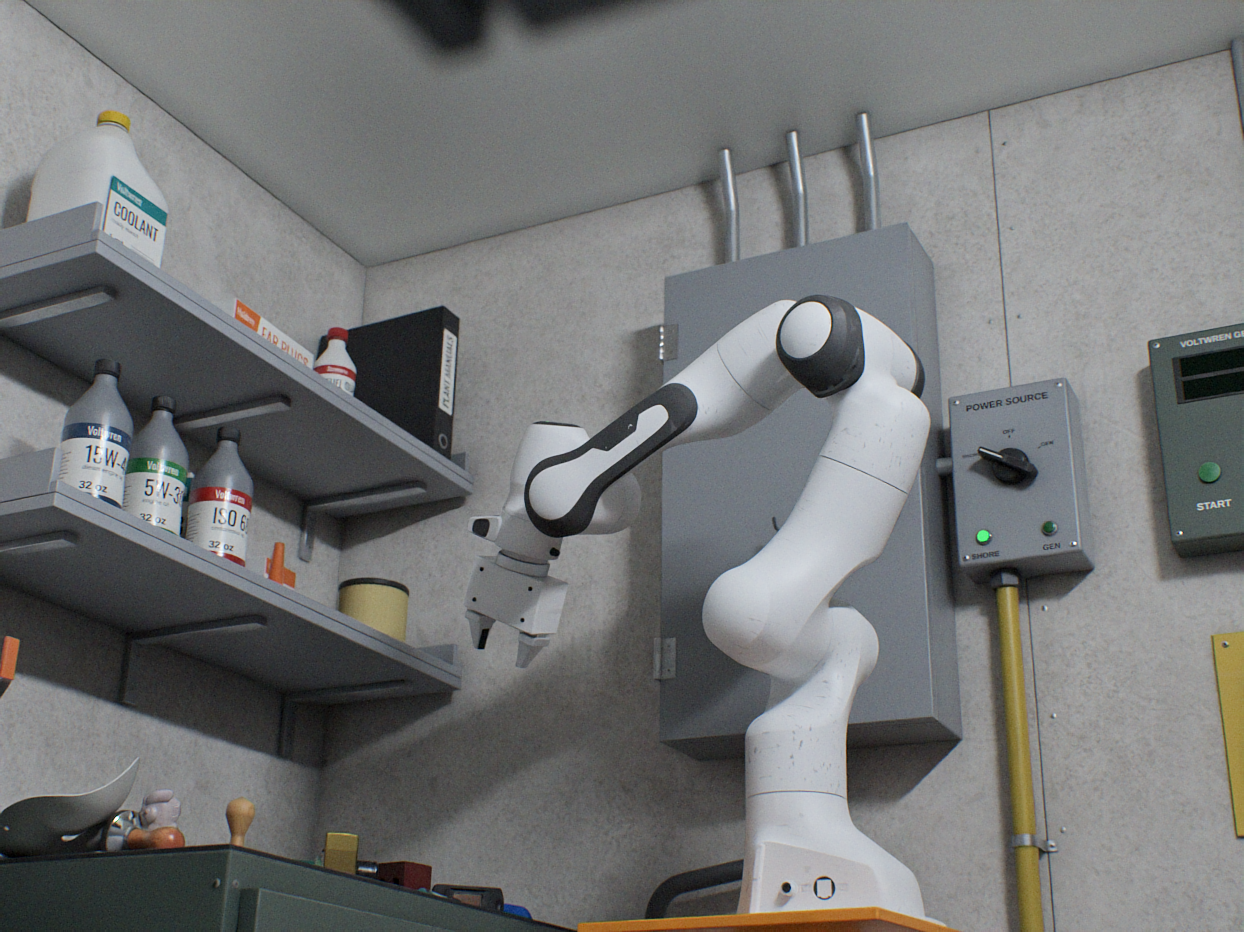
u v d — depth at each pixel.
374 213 2.918
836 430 1.827
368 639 2.417
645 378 2.707
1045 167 2.493
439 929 1.820
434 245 3.017
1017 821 2.110
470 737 2.617
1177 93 2.432
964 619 2.297
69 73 2.456
